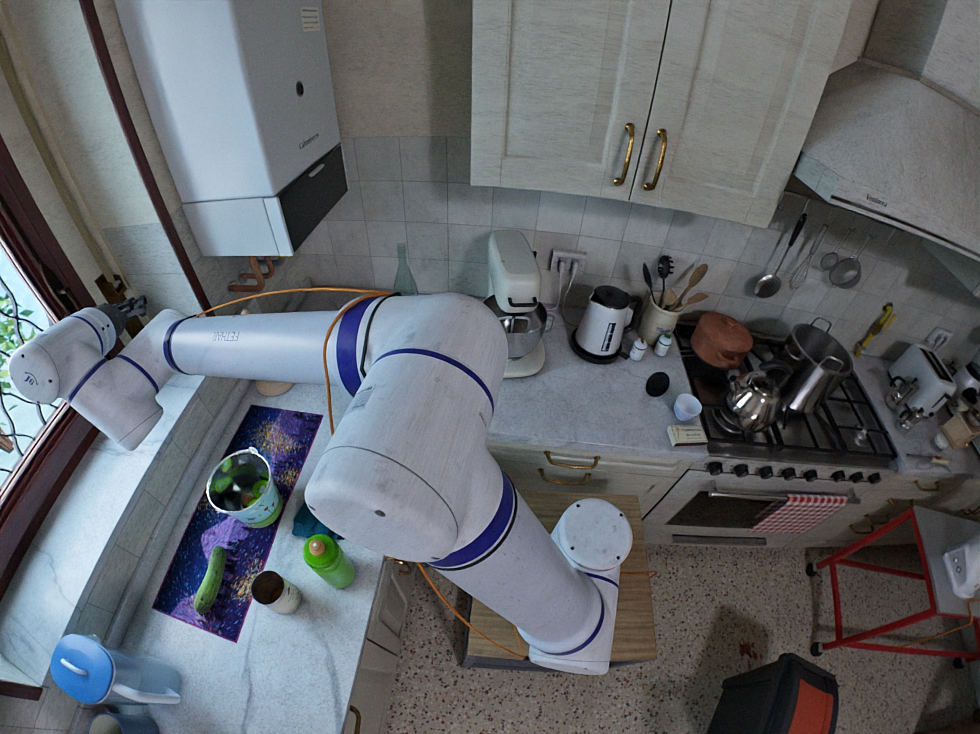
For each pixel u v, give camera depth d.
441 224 1.327
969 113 0.425
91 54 0.494
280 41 0.669
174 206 0.826
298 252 1.488
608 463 1.201
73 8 0.421
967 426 0.890
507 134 0.790
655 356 1.302
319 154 0.956
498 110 0.747
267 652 0.735
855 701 1.070
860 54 0.603
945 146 0.465
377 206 1.309
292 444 1.097
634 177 0.802
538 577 0.438
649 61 0.607
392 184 1.240
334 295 1.561
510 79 0.699
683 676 1.319
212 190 0.804
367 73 0.975
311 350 0.465
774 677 0.958
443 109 1.032
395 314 0.418
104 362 0.544
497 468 0.384
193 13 0.509
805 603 1.429
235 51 0.568
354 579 0.852
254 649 0.738
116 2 0.476
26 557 0.666
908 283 1.018
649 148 0.739
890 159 0.508
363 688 0.876
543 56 0.647
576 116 0.726
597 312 1.177
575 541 0.735
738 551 1.655
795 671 0.911
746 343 1.178
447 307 0.400
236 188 0.795
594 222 1.218
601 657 0.607
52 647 0.548
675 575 1.617
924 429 1.023
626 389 1.207
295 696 0.678
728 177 0.739
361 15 0.850
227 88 0.623
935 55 0.396
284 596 0.738
